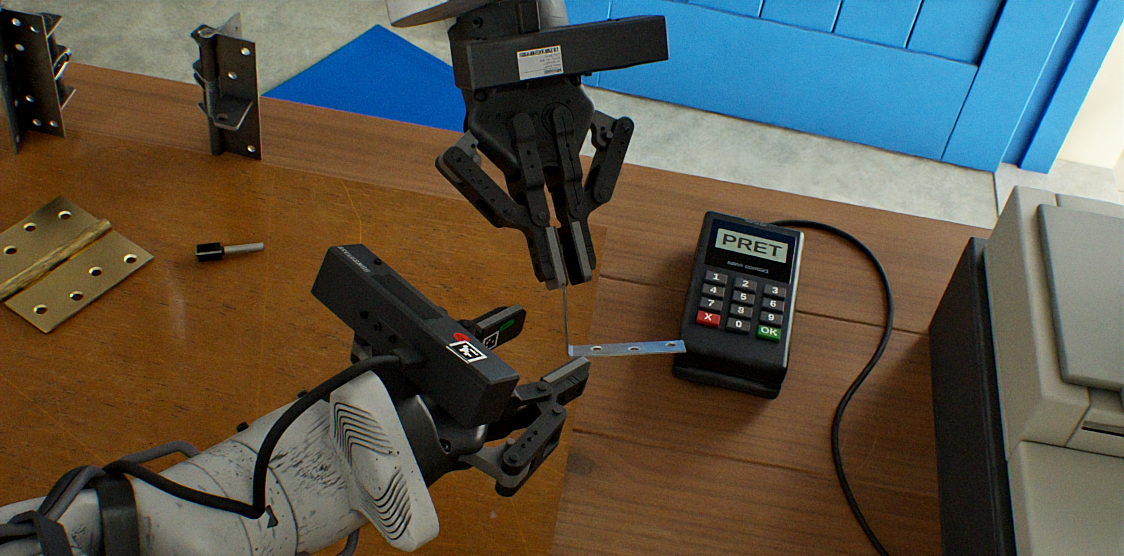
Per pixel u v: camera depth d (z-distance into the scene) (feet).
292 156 3.755
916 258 3.782
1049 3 7.849
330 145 3.805
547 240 2.743
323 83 8.590
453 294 3.464
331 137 3.828
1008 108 8.396
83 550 2.028
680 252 3.682
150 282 3.367
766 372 3.276
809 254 3.740
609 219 3.737
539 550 2.975
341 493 2.228
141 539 2.088
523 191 2.739
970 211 8.526
